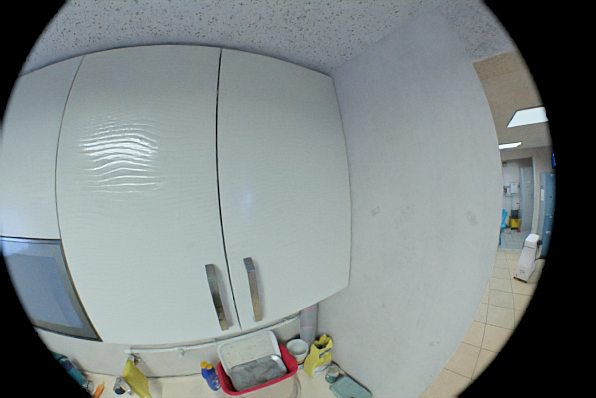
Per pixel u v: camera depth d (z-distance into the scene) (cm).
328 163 49.6
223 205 35.9
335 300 59.9
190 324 29.8
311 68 51.8
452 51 16.4
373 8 21.9
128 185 26.8
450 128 23.1
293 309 42.7
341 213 51.5
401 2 17.1
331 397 34.2
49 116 14.9
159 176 30.0
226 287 34.9
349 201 53.4
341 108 53.6
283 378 40.2
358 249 50.9
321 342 60.3
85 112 20.8
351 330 49.3
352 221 53.6
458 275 20.5
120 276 24.0
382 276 41.1
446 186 25.6
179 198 31.8
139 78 26.8
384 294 39.3
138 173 27.9
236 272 36.2
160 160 30.1
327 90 51.8
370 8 22.2
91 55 18.8
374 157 44.3
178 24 25.2
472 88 15.7
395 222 38.7
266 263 39.7
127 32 20.7
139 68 26.5
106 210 24.1
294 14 27.7
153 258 28.2
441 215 26.7
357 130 48.9
